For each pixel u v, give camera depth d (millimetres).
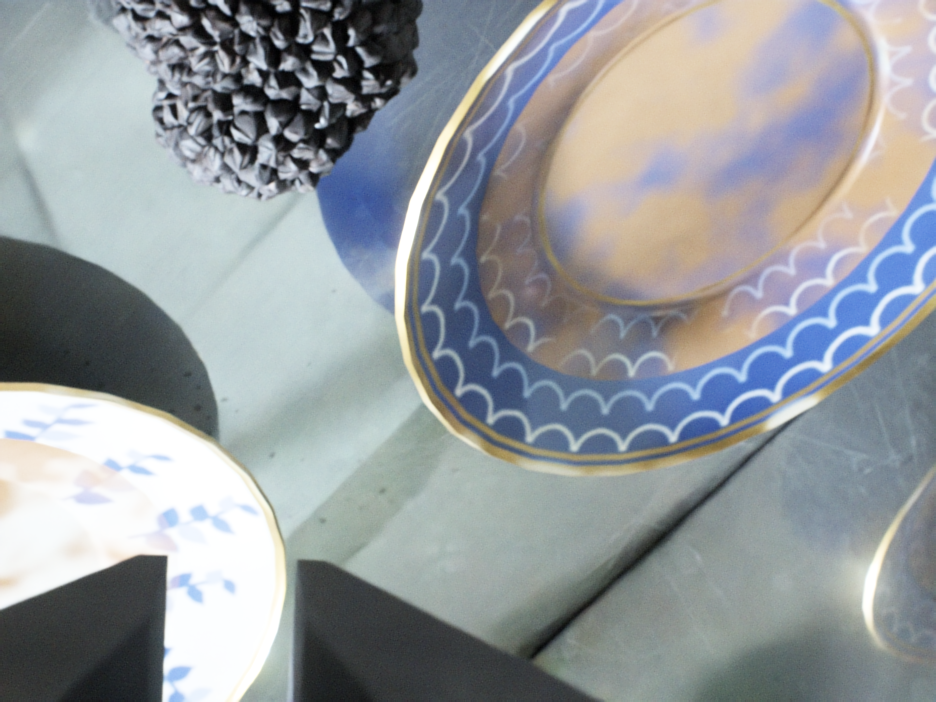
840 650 380
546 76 286
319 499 356
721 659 398
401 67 241
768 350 364
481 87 270
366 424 346
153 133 275
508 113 286
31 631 66
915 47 324
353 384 336
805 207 348
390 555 380
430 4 281
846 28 318
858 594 382
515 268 319
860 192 349
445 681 62
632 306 346
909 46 324
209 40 230
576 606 428
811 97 326
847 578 385
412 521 375
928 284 363
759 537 403
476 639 70
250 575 333
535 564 407
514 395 334
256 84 233
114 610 71
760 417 369
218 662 349
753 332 361
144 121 273
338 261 312
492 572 402
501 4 288
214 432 329
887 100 334
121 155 276
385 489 363
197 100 237
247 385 324
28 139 266
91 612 70
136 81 267
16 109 261
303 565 85
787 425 410
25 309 289
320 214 302
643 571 420
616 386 351
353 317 324
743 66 313
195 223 292
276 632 381
